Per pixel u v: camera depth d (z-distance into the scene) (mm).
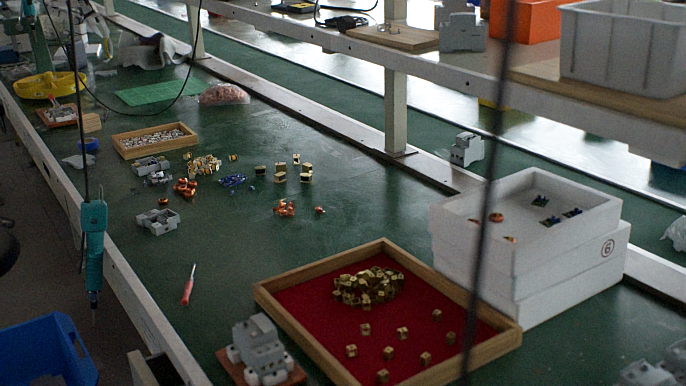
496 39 1283
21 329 1384
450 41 1191
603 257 1051
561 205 1103
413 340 979
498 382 900
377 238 1279
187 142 1777
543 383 895
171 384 1105
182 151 1750
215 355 976
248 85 2270
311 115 1945
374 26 1386
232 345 949
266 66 2552
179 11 3814
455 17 1172
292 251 1246
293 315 1048
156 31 3235
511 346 954
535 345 968
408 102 2063
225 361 945
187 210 1424
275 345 902
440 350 956
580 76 937
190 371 943
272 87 2235
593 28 895
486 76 1039
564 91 938
